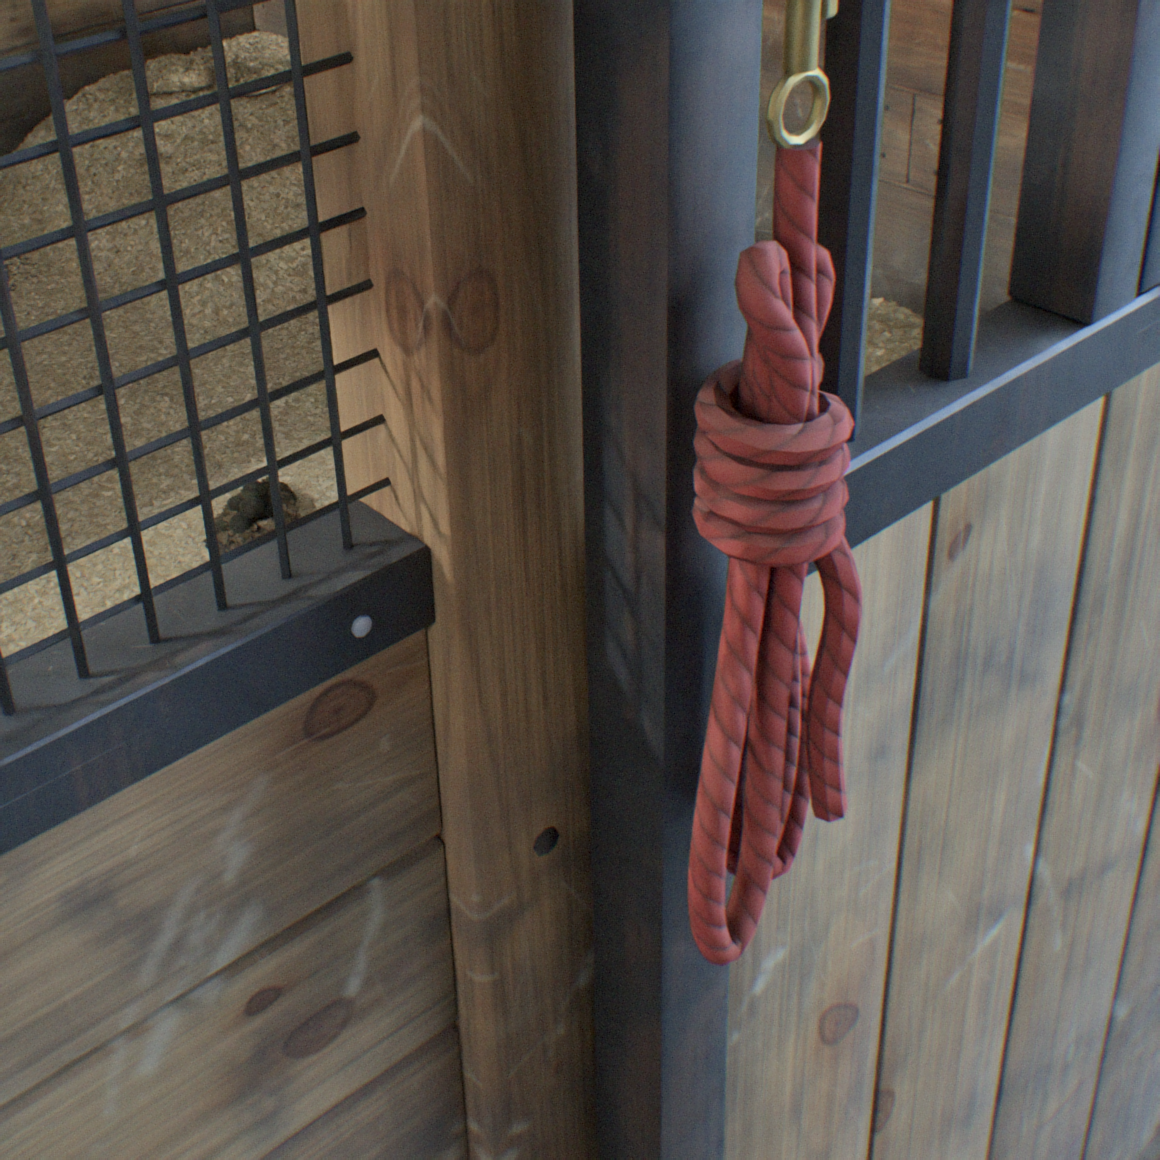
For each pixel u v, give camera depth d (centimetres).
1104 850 108.1
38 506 304.8
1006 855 98.4
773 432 58.0
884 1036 96.9
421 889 77.7
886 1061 98.1
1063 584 90.1
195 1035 71.4
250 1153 76.7
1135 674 100.9
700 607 67.7
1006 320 81.8
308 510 295.3
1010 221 294.0
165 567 283.7
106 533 294.5
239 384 341.6
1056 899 105.9
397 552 68.5
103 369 58.3
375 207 63.1
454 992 82.6
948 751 88.5
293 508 288.8
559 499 70.7
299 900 72.5
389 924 77.1
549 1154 89.8
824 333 70.4
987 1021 106.0
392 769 73.3
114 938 66.3
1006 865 98.9
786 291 56.3
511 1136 86.7
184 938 68.8
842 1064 94.2
